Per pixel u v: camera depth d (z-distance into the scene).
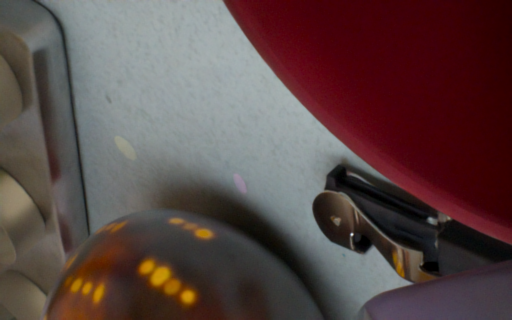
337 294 0.359
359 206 0.304
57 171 0.407
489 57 0.147
